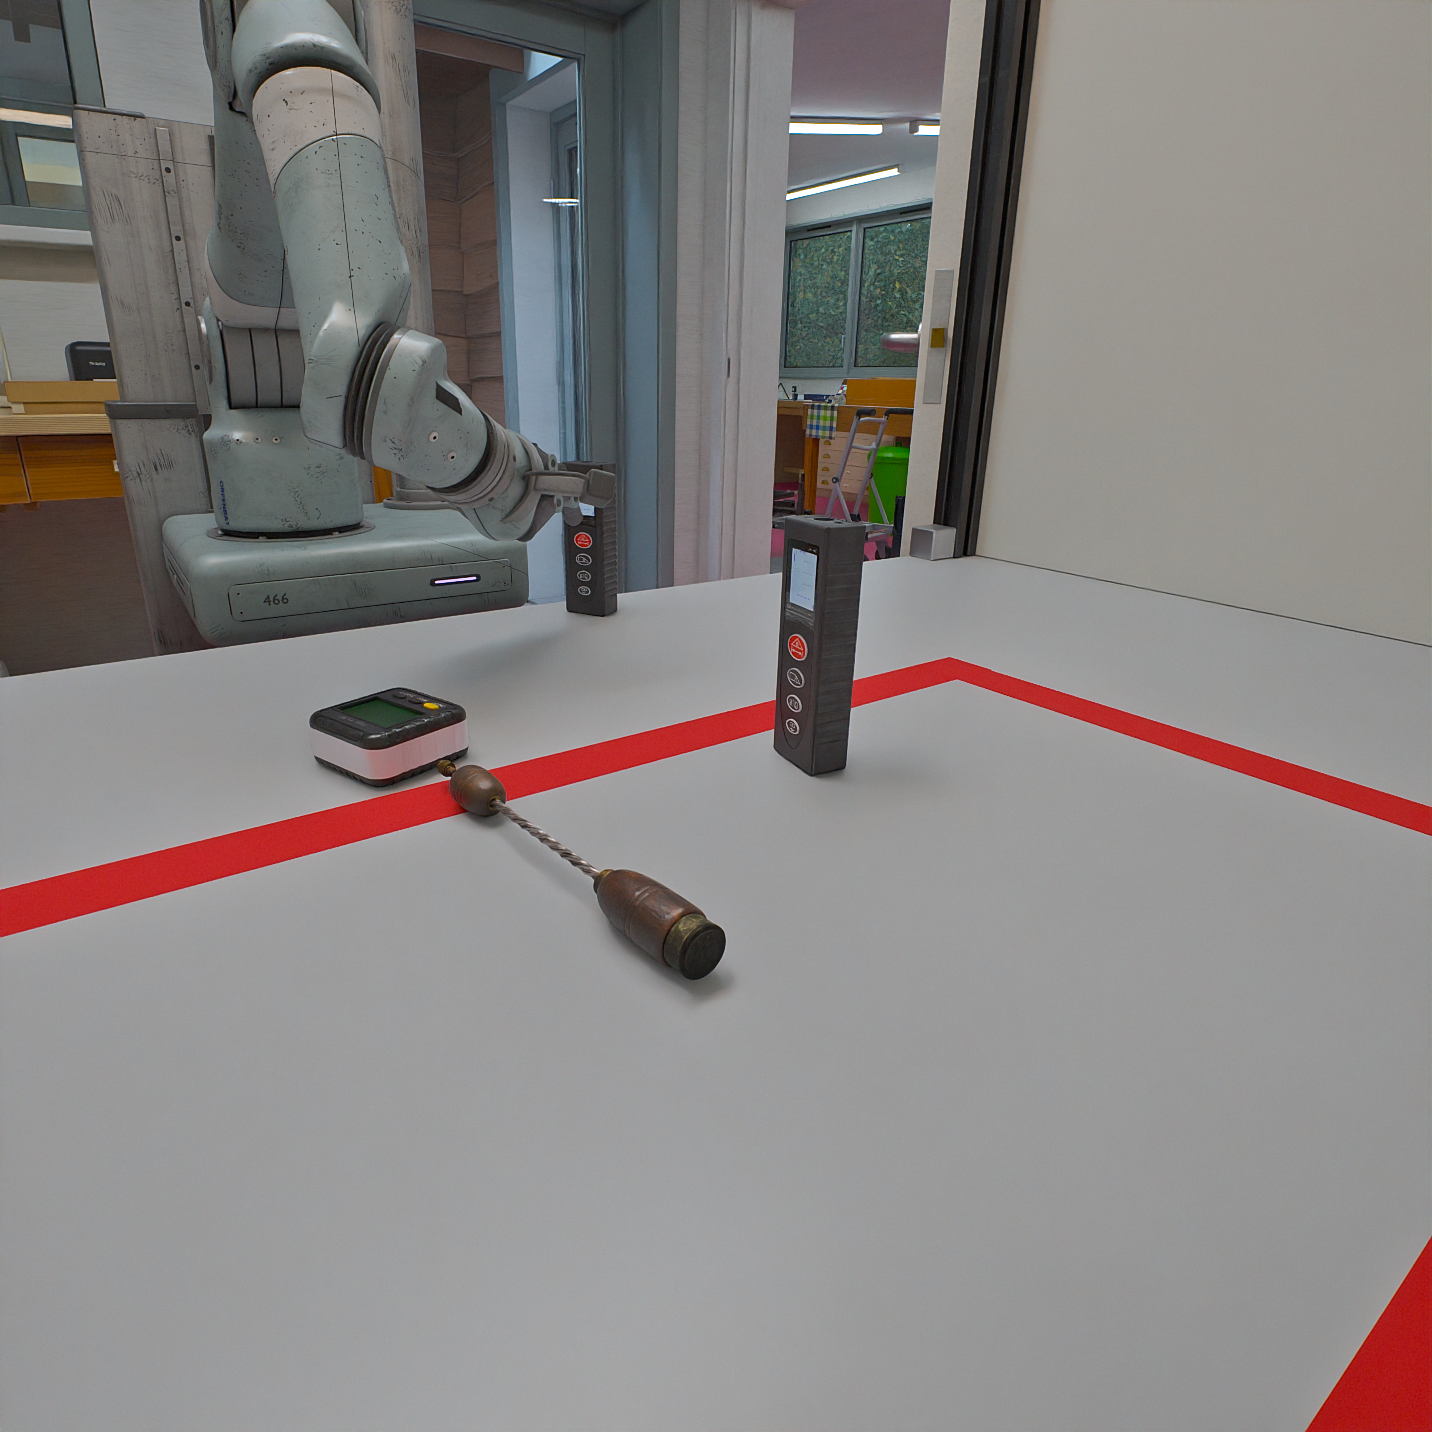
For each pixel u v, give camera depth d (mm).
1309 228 721
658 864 356
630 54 2547
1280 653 678
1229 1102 240
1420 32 637
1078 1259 195
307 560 737
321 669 585
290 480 756
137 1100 231
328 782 421
